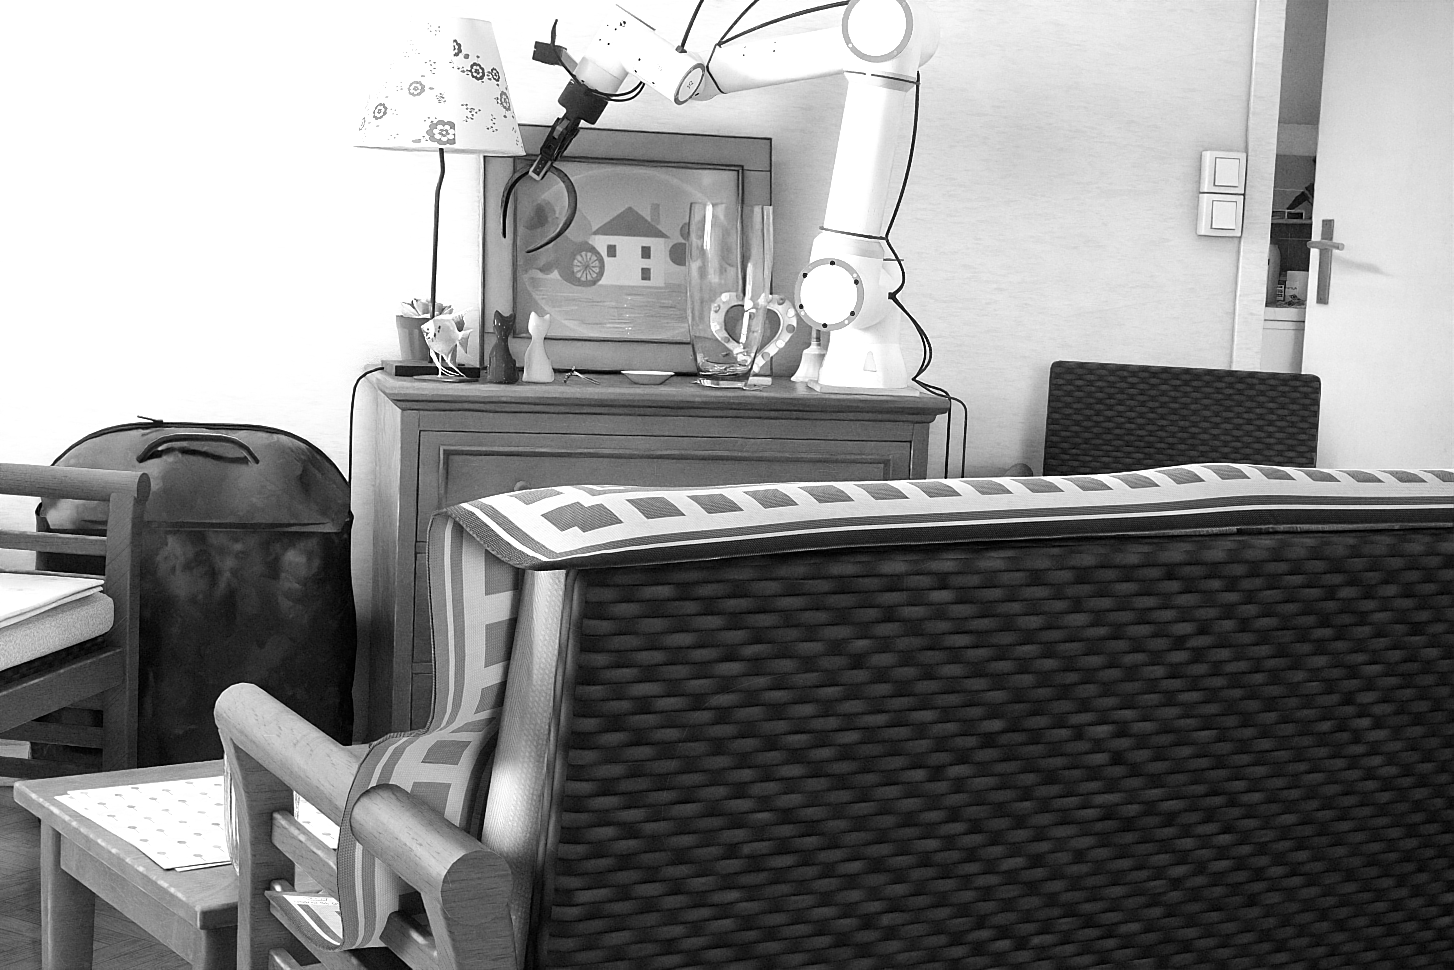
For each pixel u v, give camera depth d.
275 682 3.485
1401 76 4.883
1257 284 4.232
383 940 1.569
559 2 3.863
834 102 4.002
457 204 3.861
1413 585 1.651
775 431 3.606
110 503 3.265
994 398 4.142
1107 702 1.543
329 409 3.849
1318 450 5.138
